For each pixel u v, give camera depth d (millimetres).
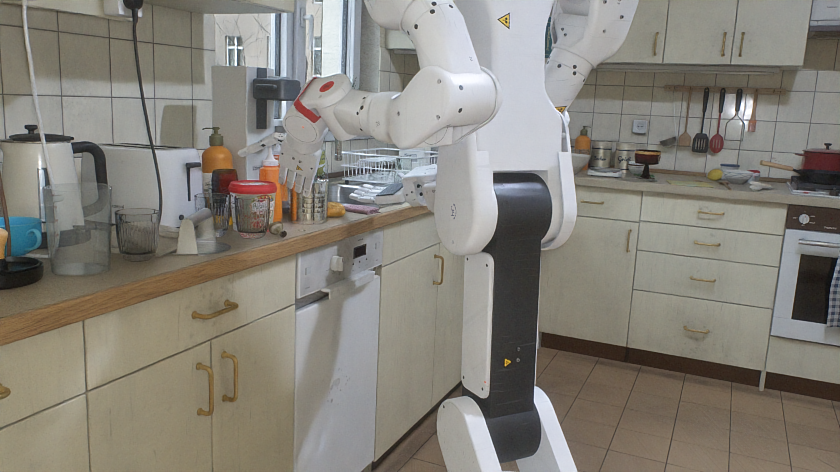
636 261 3307
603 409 2915
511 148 1230
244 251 1465
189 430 1390
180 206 1607
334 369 1901
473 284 1297
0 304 1045
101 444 1190
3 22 1541
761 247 3075
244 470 1576
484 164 1192
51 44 1653
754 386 3234
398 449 2505
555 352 3565
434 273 2483
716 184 3288
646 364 3425
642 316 3334
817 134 3427
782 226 3029
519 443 1298
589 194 3351
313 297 1797
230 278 1452
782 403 3061
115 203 1603
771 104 3490
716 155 3629
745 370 3240
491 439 1269
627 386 3168
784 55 3155
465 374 1338
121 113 1863
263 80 1875
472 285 1300
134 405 1248
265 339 1591
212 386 1384
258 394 1591
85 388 1146
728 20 3226
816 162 3223
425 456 2465
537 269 1283
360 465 2117
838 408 3031
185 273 1299
